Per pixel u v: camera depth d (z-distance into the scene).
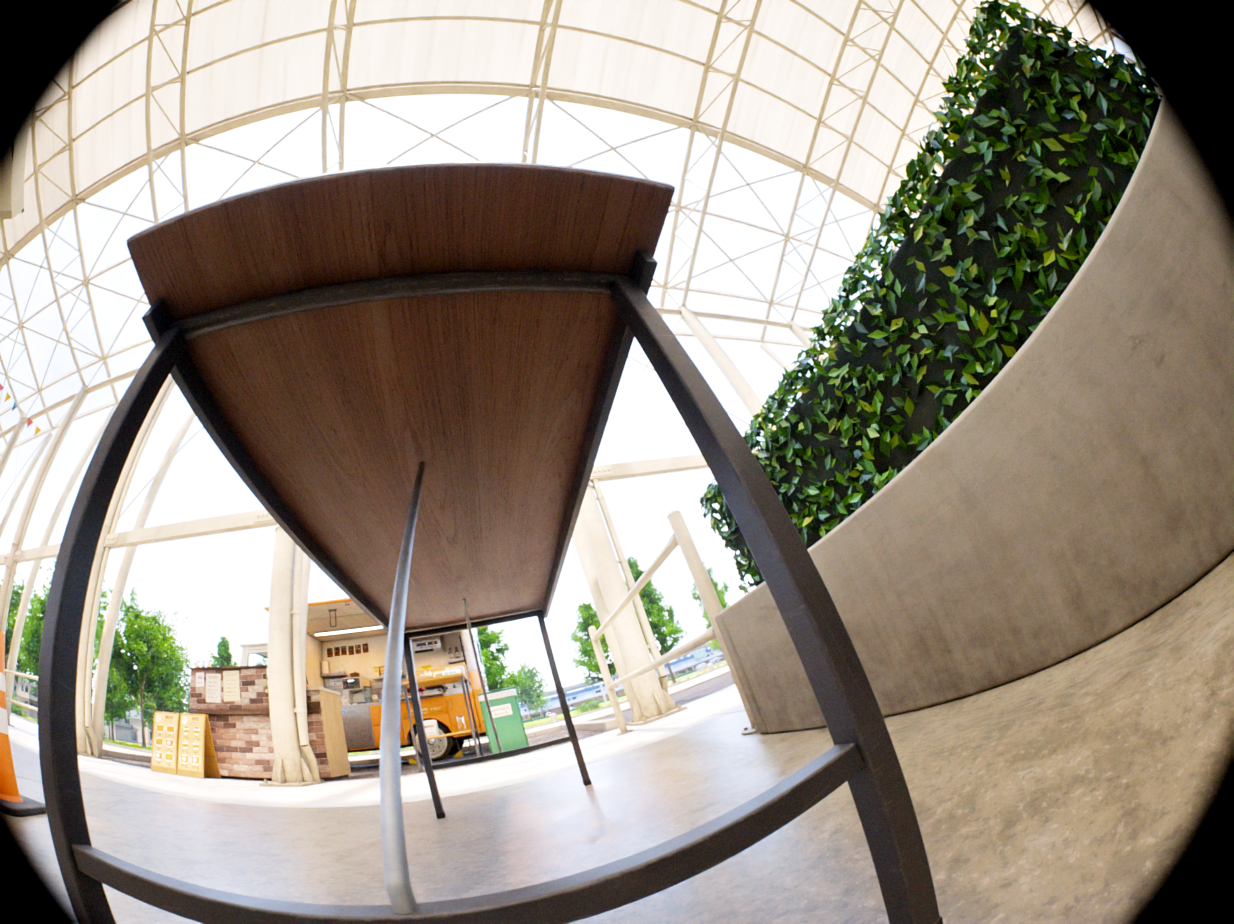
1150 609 0.144
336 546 0.690
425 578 0.931
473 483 0.668
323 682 4.534
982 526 0.420
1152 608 0.142
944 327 0.499
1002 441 0.377
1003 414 0.369
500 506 0.757
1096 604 0.231
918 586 0.536
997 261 0.363
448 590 1.037
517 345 0.461
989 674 0.389
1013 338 0.371
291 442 0.447
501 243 0.343
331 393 0.415
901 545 0.570
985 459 0.408
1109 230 0.131
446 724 4.239
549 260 0.377
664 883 0.112
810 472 0.864
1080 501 0.264
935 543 0.503
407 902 0.089
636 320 0.356
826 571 0.747
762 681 0.971
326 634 4.687
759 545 0.239
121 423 0.157
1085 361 0.231
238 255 0.232
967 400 0.461
